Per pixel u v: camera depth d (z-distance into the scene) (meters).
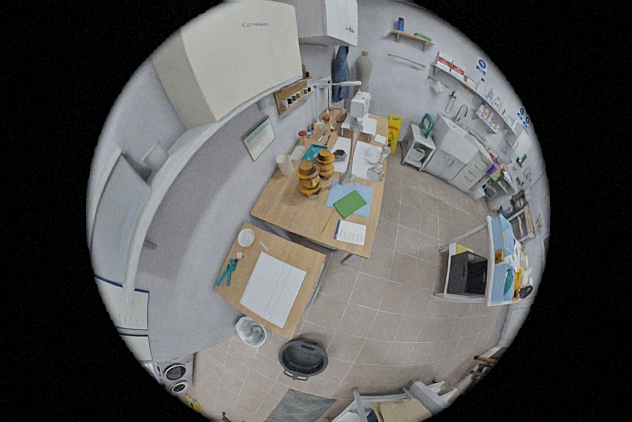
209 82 0.133
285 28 0.149
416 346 0.780
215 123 0.213
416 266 1.202
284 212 0.723
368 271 1.238
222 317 0.629
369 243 0.627
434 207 1.490
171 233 0.301
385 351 0.830
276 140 0.743
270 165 0.787
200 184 0.388
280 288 0.548
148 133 0.125
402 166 1.818
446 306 0.922
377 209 0.702
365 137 0.989
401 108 1.477
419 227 1.390
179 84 0.099
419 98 1.178
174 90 0.110
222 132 0.392
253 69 0.202
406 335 0.878
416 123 1.558
